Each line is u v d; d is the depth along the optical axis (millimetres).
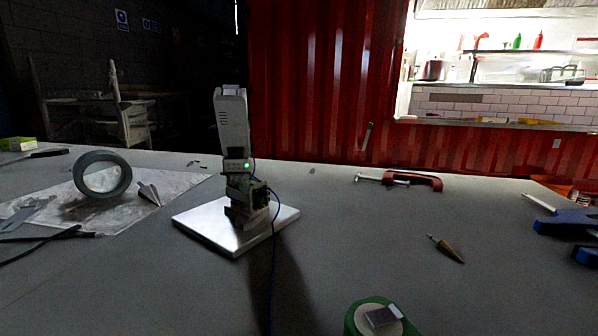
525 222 561
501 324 315
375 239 484
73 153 996
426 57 4375
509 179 830
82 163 572
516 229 532
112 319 309
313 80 2794
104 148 1081
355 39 2577
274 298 345
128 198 625
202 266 402
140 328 298
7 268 387
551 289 373
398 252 448
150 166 867
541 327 313
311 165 923
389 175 783
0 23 2646
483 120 2284
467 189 738
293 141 3040
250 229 476
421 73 2588
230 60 7215
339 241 475
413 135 2758
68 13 3231
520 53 2434
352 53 2628
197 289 357
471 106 2445
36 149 1039
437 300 348
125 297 340
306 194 676
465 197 683
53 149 976
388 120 2764
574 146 2514
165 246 448
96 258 413
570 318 326
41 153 931
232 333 295
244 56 8084
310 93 2827
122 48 4016
